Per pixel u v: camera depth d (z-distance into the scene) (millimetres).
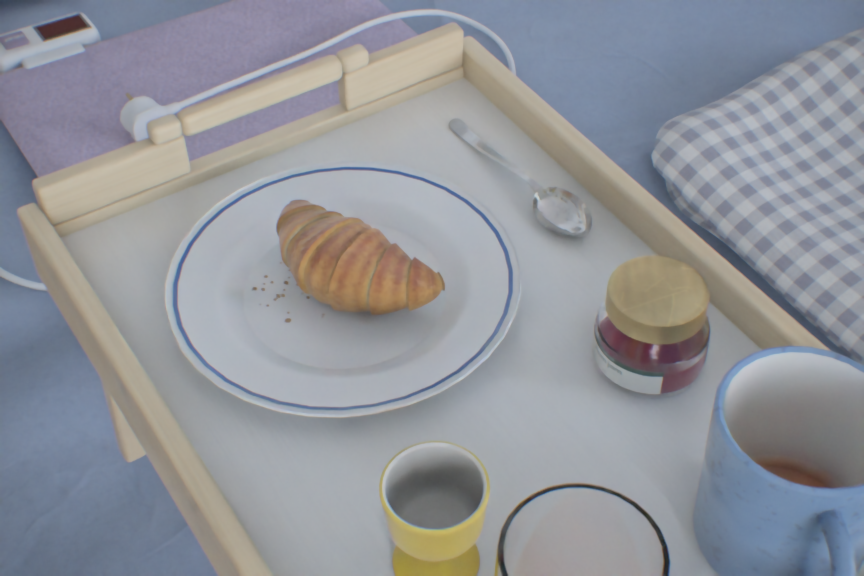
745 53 1302
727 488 570
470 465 592
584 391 695
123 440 918
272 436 677
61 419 990
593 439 673
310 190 787
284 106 1214
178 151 792
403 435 676
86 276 761
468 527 567
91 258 771
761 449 641
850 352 991
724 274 723
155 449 671
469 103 869
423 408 688
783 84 1168
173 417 659
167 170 797
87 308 711
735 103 1160
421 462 600
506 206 798
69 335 1058
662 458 664
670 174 1113
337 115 848
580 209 782
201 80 1251
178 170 801
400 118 859
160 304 744
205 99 1226
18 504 965
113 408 885
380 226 779
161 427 653
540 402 690
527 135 845
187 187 814
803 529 556
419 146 839
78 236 784
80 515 945
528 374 704
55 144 1186
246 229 765
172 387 701
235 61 1274
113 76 1263
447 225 765
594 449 668
